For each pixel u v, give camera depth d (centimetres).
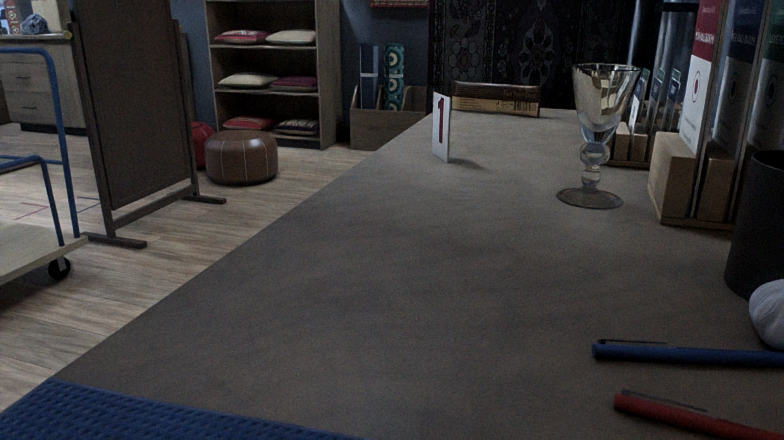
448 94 155.6
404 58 446.3
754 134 55.9
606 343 34.6
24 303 215.2
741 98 50.1
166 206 322.5
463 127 97.4
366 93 440.8
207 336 35.2
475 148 82.8
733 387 30.4
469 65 156.2
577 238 50.5
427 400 29.5
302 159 423.4
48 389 29.2
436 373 31.7
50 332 196.0
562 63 174.3
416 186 65.0
